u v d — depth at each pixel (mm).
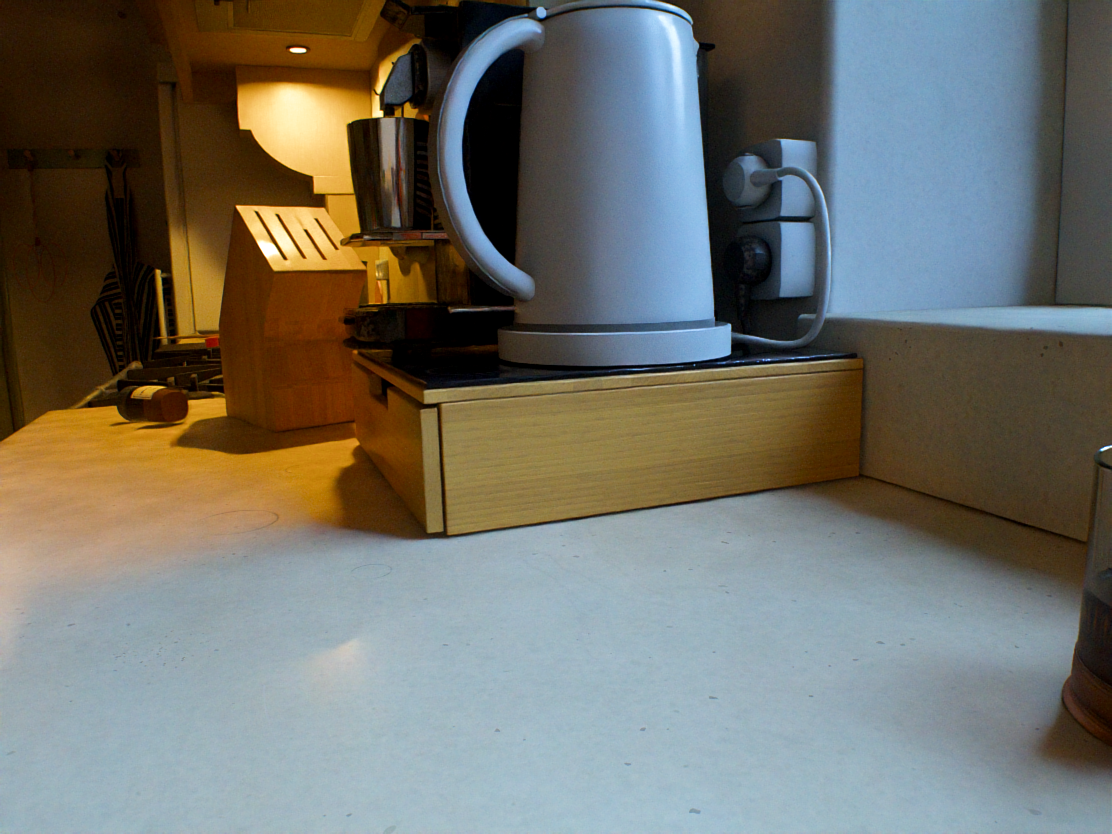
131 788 237
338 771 246
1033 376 447
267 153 2536
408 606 375
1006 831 208
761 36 696
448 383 462
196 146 2748
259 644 337
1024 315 572
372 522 510
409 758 253
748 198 648
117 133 3320
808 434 562
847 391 569
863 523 481
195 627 355
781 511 511
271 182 2859
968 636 325
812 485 571
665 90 508
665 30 506
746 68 721
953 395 503
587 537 470
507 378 475
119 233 3378
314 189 2597
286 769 248
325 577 415
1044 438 445
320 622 359
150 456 729
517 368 522
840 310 661
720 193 780
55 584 409
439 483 468
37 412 3363
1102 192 700
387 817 224
